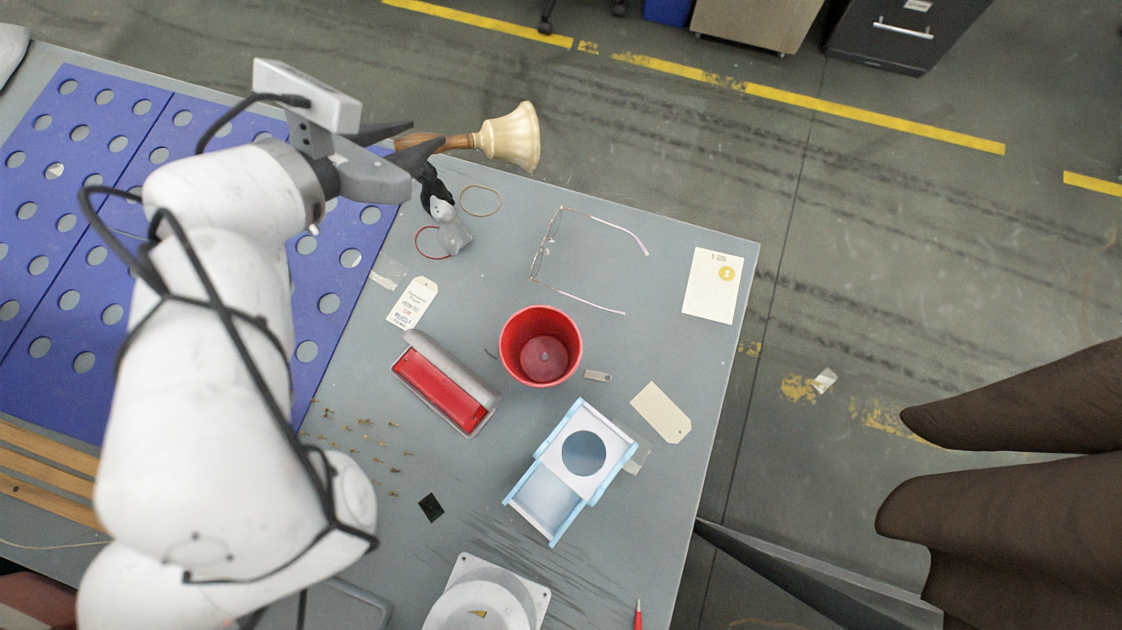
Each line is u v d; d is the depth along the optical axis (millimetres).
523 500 626
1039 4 1924
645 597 603
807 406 1505
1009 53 1861
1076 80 1819
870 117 1794
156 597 267
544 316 635
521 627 530
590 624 596
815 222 1680
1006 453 1452
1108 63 1837
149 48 1968
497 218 756
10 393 691
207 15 2010
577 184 1745
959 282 1607
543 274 728
